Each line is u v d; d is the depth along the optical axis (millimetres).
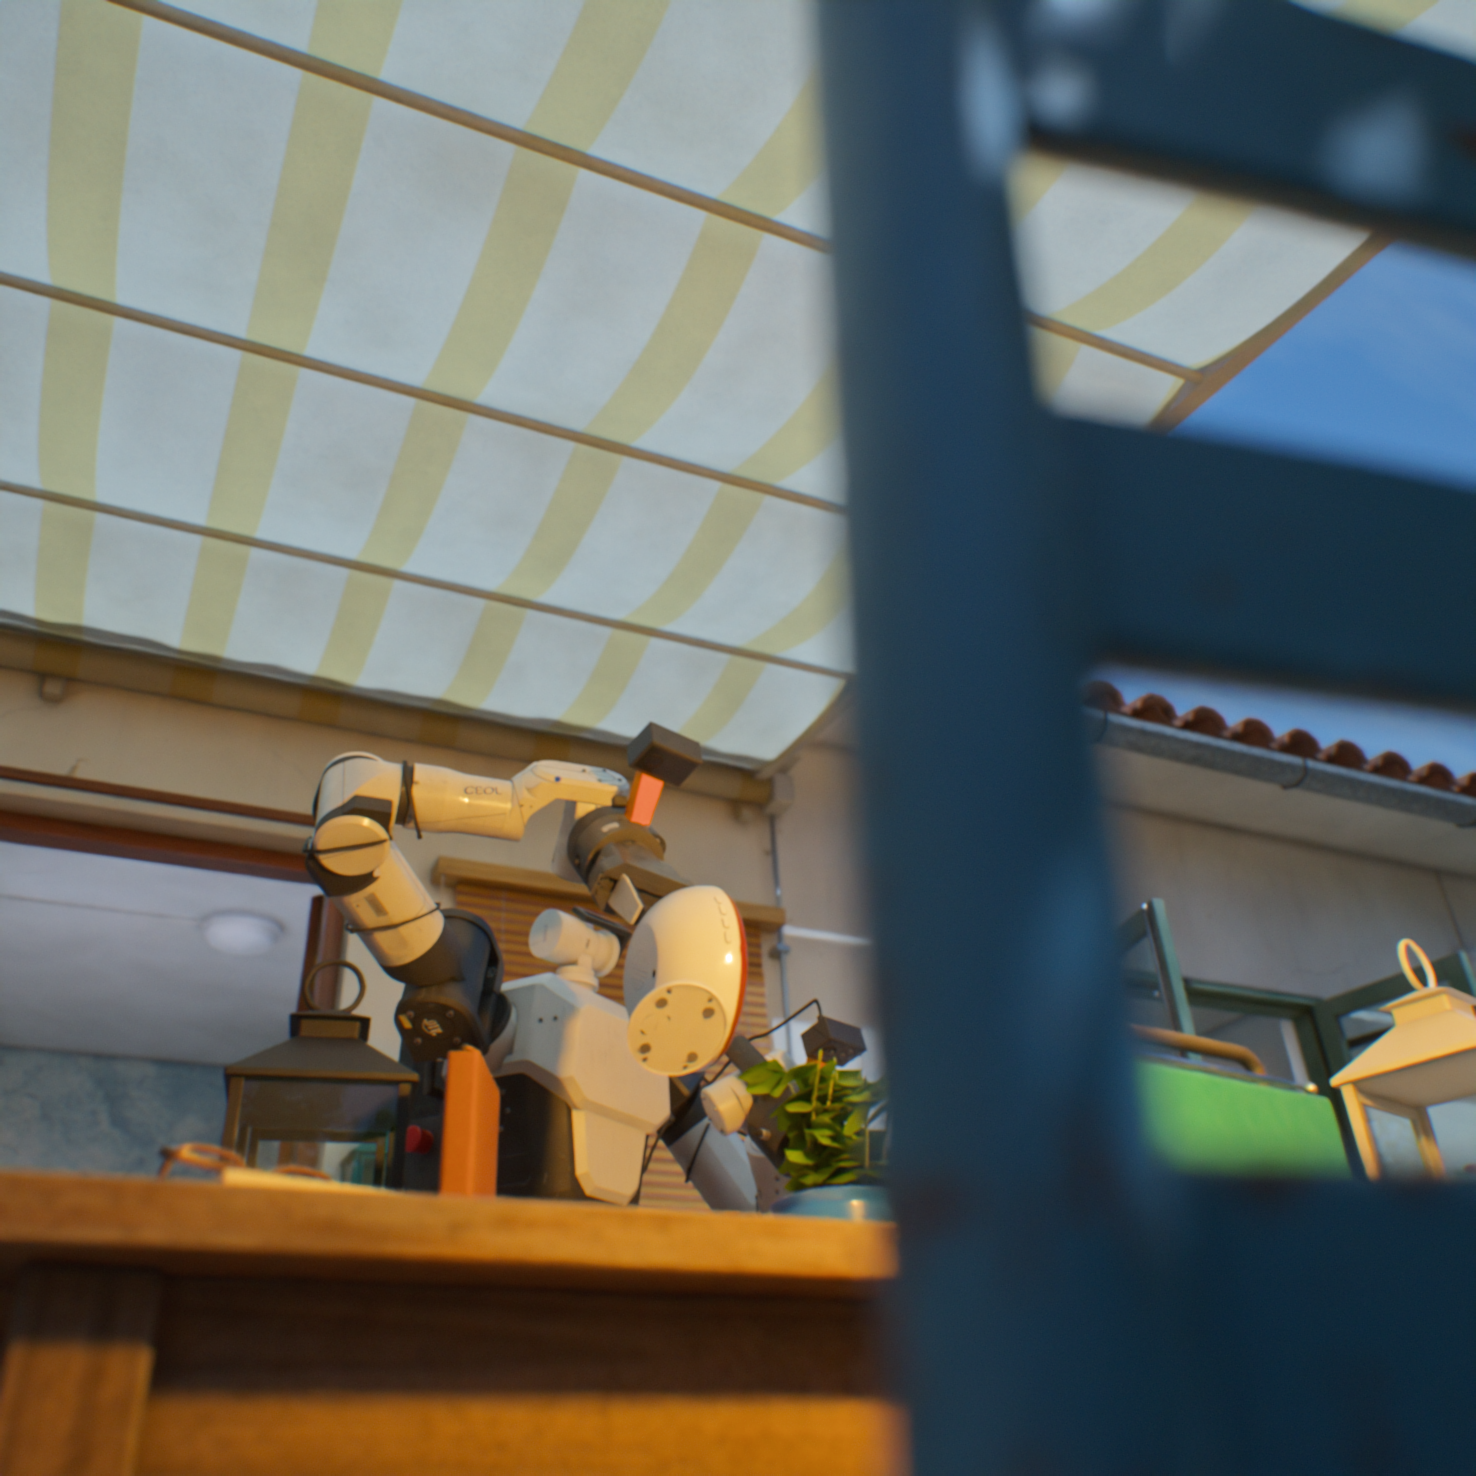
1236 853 4694
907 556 187
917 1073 158
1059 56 257
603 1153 1631
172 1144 5710
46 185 1954
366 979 3201
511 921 3480
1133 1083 155
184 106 1873
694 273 2132
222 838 3307
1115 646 198
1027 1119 150
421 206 2014
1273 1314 159
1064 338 2311
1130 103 257
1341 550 219
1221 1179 165
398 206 2014
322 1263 581
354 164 1957
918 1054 158
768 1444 654
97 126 1883
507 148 1965
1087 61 259
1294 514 219
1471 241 273
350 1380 595
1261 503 219
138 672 3235
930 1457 141
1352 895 4832
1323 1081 4377
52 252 2083
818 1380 680
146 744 3277
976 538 184
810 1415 669
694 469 2609
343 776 1459
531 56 1775
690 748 1447
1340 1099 4277
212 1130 5802
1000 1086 151
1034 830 165
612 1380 640
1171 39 270
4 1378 532
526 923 3494
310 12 1749
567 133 1931
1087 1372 139
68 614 2975
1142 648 199
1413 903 4950
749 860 3832
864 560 191
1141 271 2094
